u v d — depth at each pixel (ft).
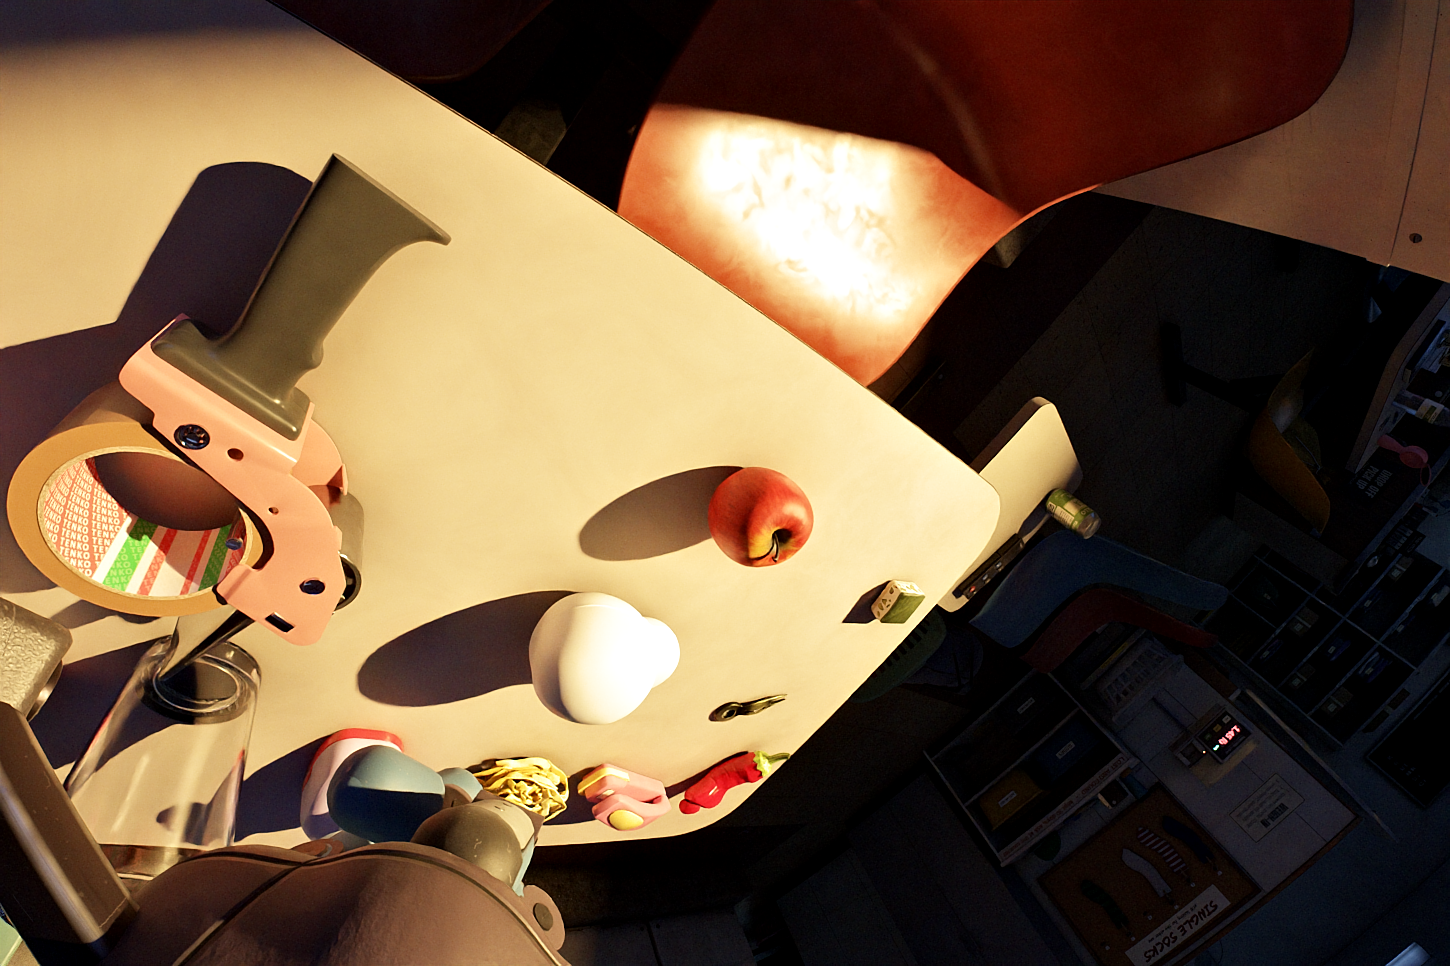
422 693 1.184
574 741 1.527
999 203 2.090
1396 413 4.734
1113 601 5.765
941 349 4.551
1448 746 11.196
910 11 1.509
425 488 0.924
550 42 2.312
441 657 1.150
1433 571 12.634
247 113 0.533
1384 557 14.176
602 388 0.968
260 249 0.621
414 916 0.179
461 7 1.120
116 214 0.517
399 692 1.153
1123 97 1.421
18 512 0.467
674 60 1.424
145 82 0.464
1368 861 11.465
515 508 1.027
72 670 0.774
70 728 0.825
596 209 0.794
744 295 1.958
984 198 2.090
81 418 0.488
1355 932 10.916
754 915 13.461
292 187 0.601
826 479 1.338
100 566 0.569
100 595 0.564
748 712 1.777
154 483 0.702
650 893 7.794
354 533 0.800
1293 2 0.907
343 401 0.782
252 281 0.637
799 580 1.520
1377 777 12.175
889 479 1.438
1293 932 11.890
